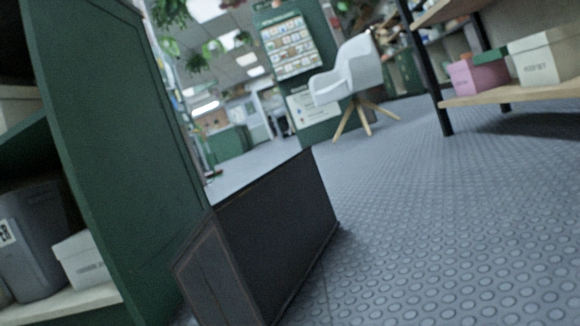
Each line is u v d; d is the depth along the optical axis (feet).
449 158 3.366
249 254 1.591
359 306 1.509
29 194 2.251
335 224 2.675
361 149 6.432
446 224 1.960
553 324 0.844
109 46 2.603
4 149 1.866
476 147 3.327
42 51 1.653
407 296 1.426
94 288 2.049
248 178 8.982
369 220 2.598
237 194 1.642
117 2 2.989
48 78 1.662
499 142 3.132
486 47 4.227
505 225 1.611
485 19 4.077
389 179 3.542
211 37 22.220
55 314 1.821
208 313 1.681
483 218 1.808
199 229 1.516
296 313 1.660
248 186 1.747
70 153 1.698
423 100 12.901
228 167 18.253
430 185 2.802
